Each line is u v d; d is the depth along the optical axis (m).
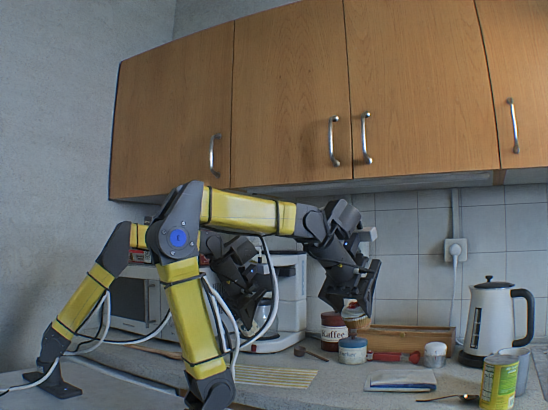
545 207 1.136
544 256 1.125
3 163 1.208
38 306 1.301
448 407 0.729
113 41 1.653
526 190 1.172
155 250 0.648
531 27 0.901
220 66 1.391
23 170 1.282
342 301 0.908
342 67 1.172
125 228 0.951
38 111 1.336
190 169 1.413
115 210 1.667
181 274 0.636
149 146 1.524
